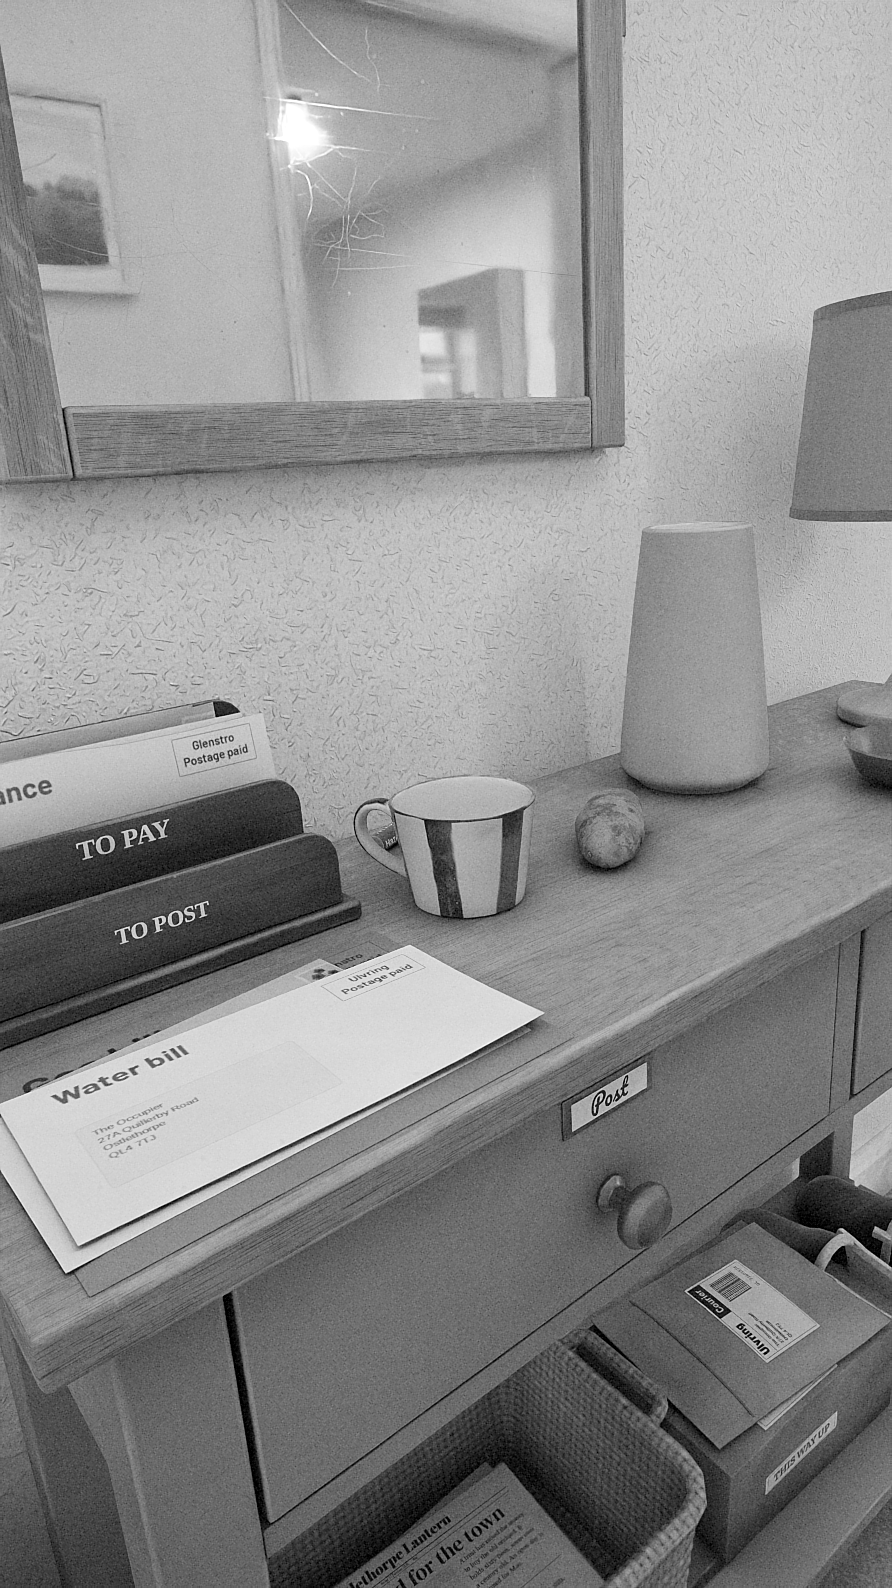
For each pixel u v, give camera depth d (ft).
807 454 2.896
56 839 1.733
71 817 1.839
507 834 1.901
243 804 1.943
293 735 2.378
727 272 2.955
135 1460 1.227
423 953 1.802
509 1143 1.532
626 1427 2.616
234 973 1.811
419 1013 1.597
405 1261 1.445
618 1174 1.722
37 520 1.932
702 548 2.403
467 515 2.557
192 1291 1.165
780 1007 1.941
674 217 2.781
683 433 2.982
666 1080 1.755
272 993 1.701
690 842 2.273
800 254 3.138
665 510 3.003
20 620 1.950
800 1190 4.001
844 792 2.527
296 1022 1.596
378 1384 1.464
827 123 3.088
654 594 2.484
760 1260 3.271
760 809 2.449
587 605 2.886
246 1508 1.355
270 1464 1.365
